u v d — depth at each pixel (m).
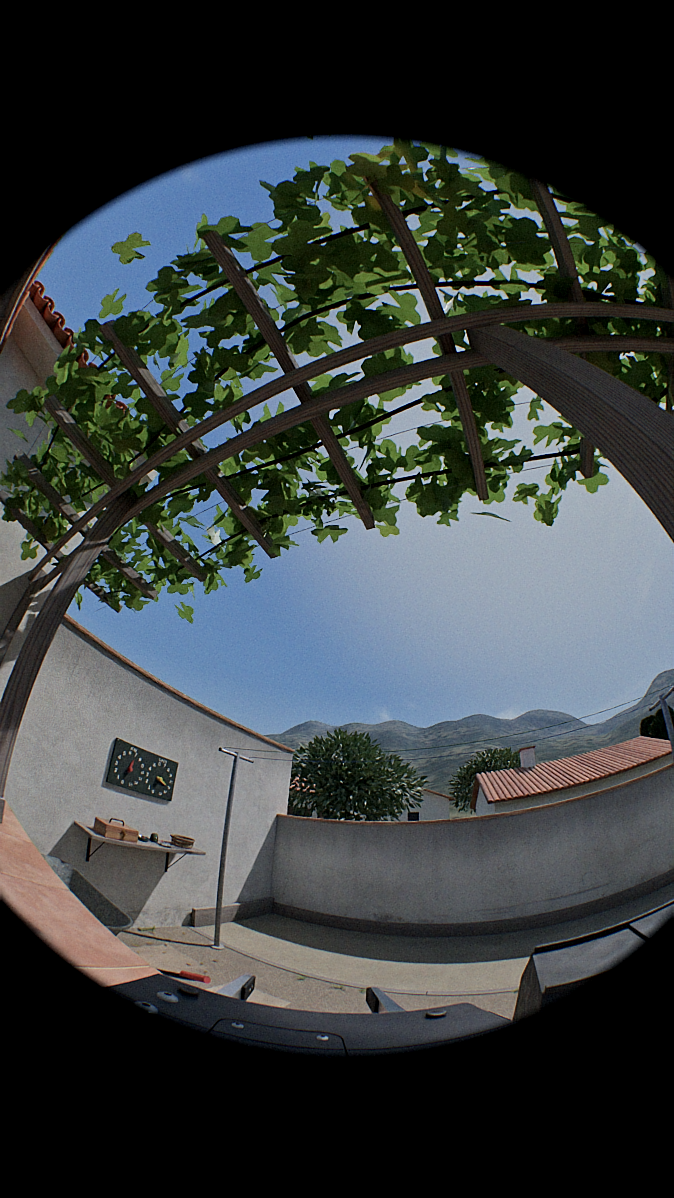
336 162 0.302
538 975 0.197
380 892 2.253
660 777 1.697
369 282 0.543
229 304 0.567
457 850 2.277
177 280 0.556
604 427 0.240
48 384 0.695
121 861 1.383
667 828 1.351
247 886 2.322
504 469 1.069
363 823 2.770
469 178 0.254
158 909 1.404
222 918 1.809
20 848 0.284
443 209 0.318
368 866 2.473
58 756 1.316
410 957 1.385
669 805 1.475
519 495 1.022
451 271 0.502
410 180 0.271
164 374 0.834
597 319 0.484
